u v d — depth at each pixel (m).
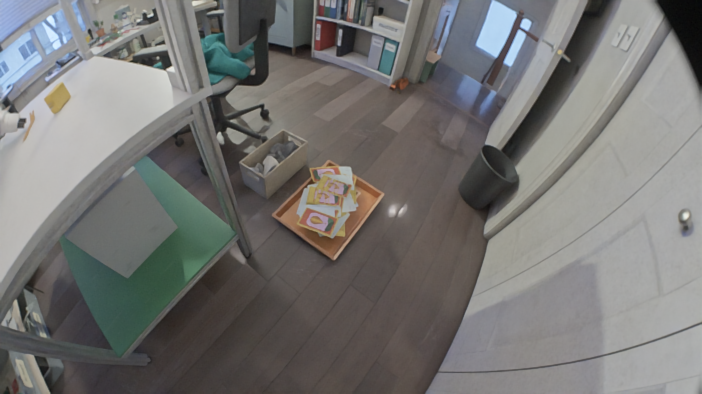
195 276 0.721
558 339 0.294
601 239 0.252
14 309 0.644
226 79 0.806
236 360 0.806
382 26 1.265
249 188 1.137
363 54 1.758
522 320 0.469
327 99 1.488
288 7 1.397
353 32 1.580
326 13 1.415
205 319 0.871
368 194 1.110
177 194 0.846
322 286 0.928
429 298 0.894
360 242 1.009
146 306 0.663
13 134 0.399
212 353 0.816
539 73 0.557
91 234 0.498
